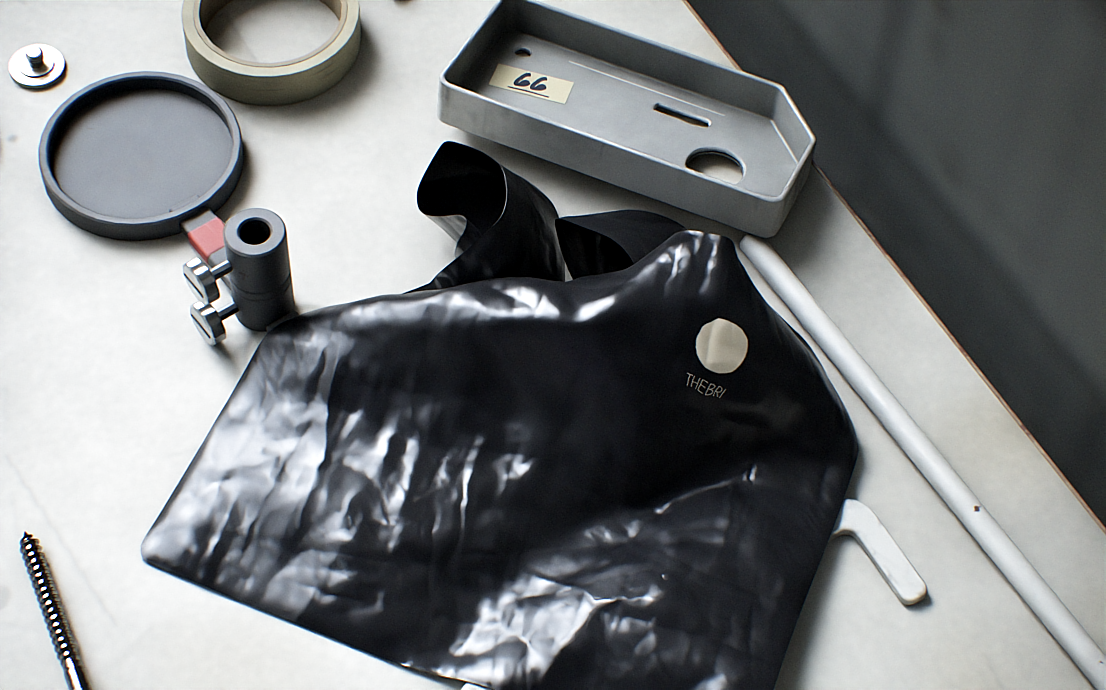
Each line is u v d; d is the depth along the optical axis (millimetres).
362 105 1204
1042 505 1073
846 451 1073
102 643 1018
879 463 1084
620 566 1028
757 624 1011
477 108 1160
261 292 1091
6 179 1169
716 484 1065
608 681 996
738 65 1301
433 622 1023
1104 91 981
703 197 1138
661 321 1046
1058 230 1060
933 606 1041
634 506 1059
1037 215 1072
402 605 1023
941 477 1067
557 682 999
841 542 1059
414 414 1063
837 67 1193
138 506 1059
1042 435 1152
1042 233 1074
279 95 1195
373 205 1166
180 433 1083
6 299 1125
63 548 1045
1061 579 1051
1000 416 1102
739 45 1289
